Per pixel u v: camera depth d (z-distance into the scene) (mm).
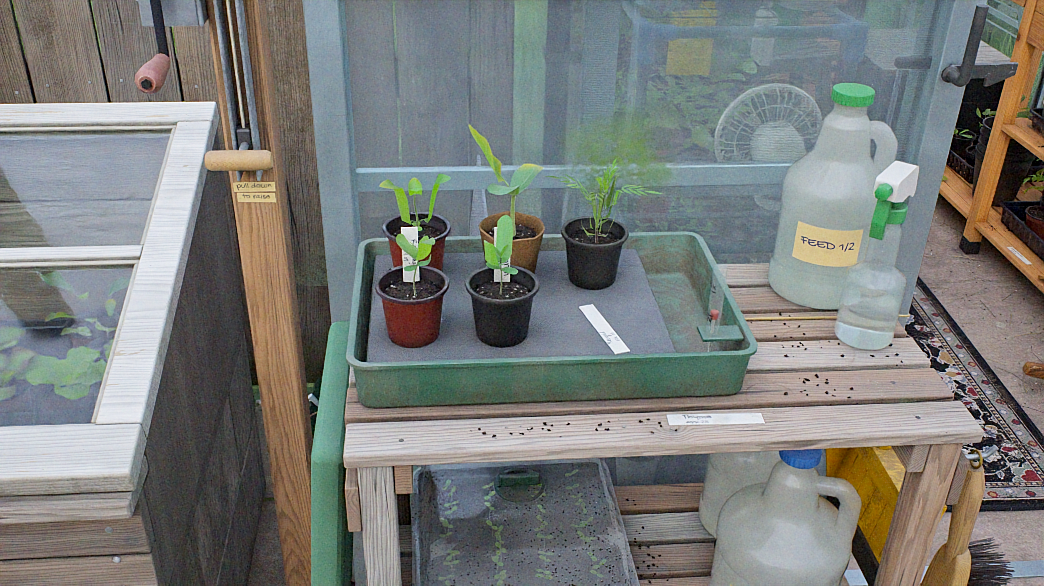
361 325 1131
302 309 2258
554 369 1050
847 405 1085
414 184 1136
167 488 1332
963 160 3241
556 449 1015
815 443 1040
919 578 1162
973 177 3126
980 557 1231
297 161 2078
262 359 1434
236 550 1780
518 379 1054
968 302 2810
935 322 2701
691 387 1080
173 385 1376
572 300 1164
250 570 1909
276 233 1336
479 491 1456
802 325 1221
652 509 1494
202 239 1571
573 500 1442
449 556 1313
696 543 1433
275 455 1523
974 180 3112
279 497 1565
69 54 1930
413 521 1466
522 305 1051
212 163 1189
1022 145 2747
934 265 2989
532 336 1097
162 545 1301
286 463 1533
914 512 1108
